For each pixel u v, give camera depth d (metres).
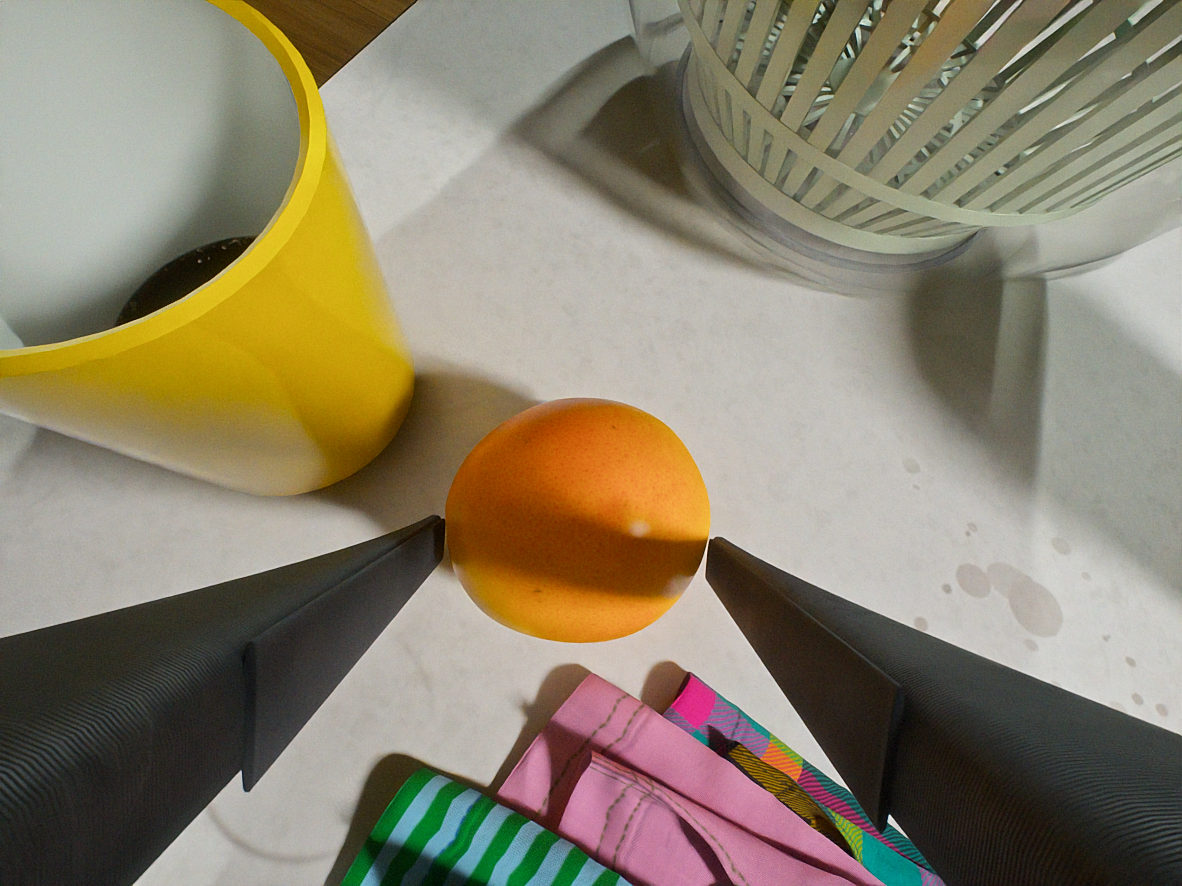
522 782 0.139
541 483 0.103
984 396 0.203
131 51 0.097
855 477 0.184
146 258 0.134
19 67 0.093
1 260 0.104
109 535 0.145
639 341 0.188
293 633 0.060
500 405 0.173
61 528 0.144
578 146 0.211
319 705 0.068
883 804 0.055
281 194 0.130
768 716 0.156
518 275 0.189
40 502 0.145
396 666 0.146
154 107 0.108
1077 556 0.187
